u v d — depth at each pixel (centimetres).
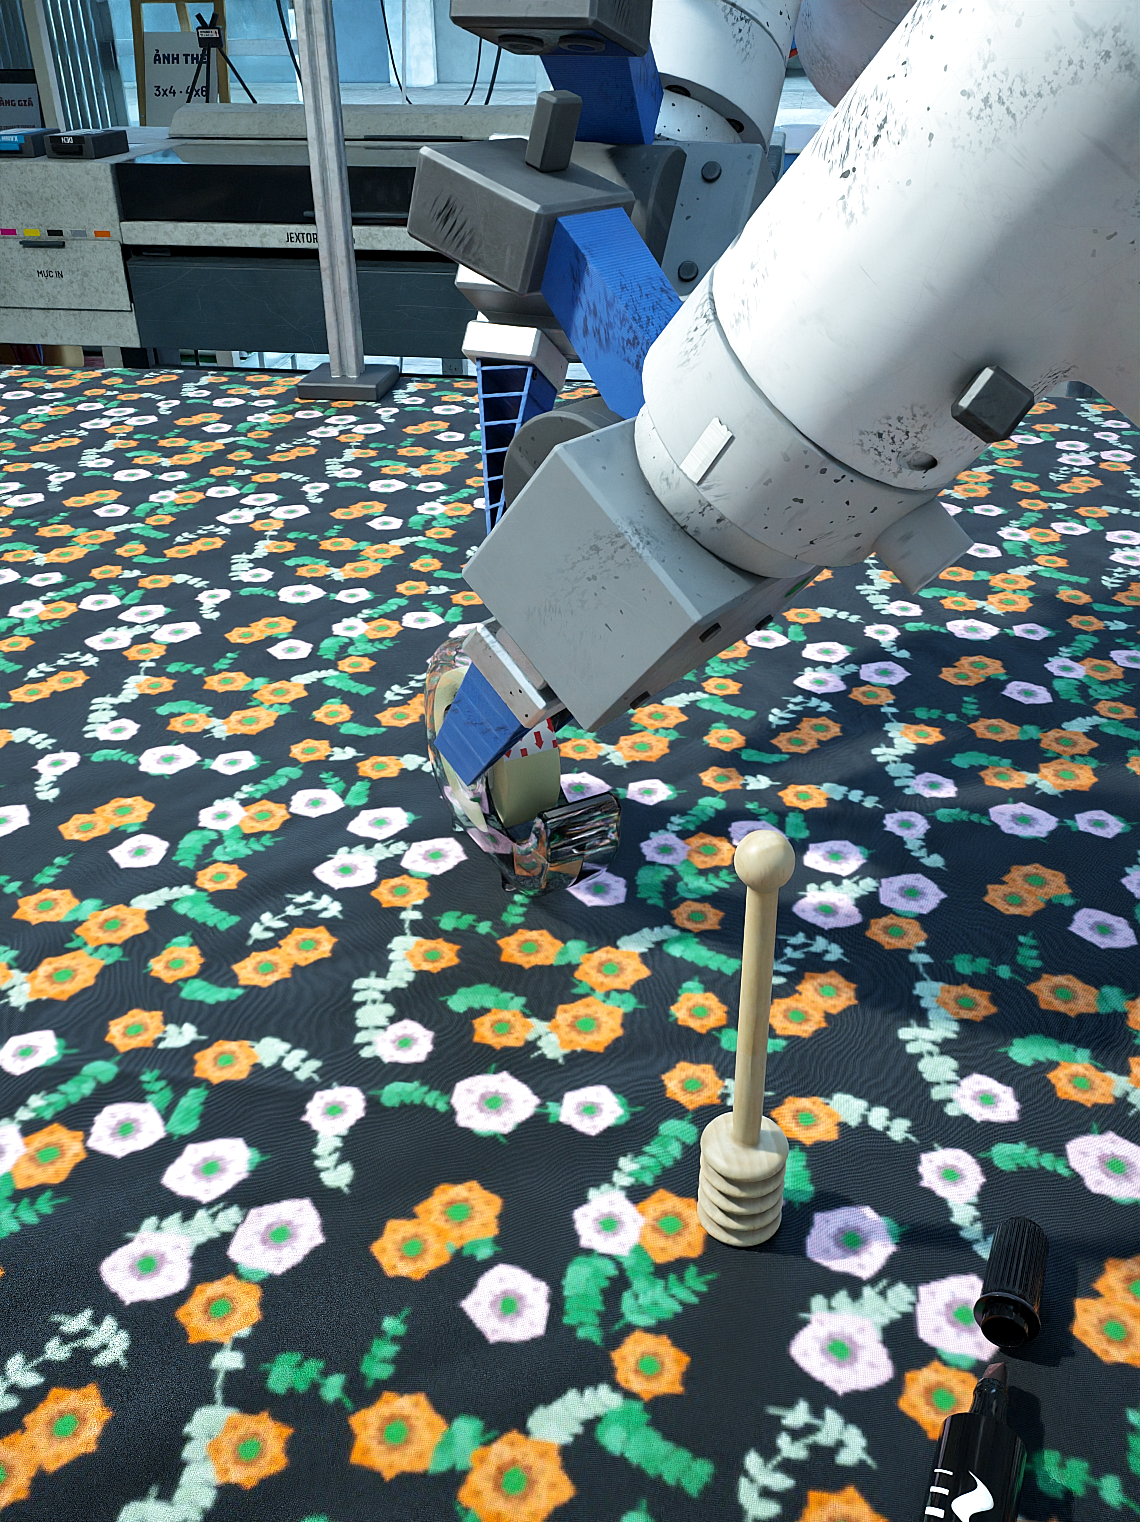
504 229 32.5
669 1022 37.8
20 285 175.5
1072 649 58.4
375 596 64.0
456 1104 35.1
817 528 30.0
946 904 42.5
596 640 32.6
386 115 187.1
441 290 167.2
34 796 48.5
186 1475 26.5
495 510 43.6
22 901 43.0
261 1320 29.5
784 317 27.3
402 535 70.9
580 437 31.7
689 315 29.9
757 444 28.7
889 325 26.0
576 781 49.1
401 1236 31.5
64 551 69.3
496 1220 31.8
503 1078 35.9
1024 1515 25.7
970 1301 29.8
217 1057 36.7
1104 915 41.9
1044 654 58.0
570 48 35.6
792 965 39.9
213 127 189.9
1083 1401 27.7
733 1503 25.9
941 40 23.8
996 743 51.3
